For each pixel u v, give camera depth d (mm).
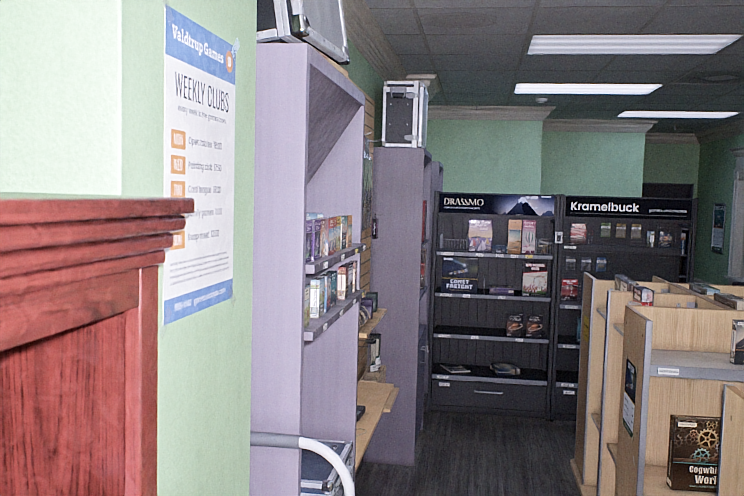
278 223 1525
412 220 4721
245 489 1389
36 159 872
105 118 856
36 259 561
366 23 3884
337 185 2256
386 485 4503
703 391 3181
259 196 1526
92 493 822
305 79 1494
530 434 5552
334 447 2221
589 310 4330
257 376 1555
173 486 1048
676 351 3151
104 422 814
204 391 1156
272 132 1512
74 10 852
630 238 6095
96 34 850
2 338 548
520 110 7540
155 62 938
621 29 4009
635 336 2991
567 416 5895
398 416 4828
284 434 1514
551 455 5110
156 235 775
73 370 815
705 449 2926
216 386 1209
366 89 4461
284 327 1539
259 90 1510
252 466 1572
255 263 1538
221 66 1170
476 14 3768
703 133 9570
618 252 6117
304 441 1501
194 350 1107
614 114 7979
